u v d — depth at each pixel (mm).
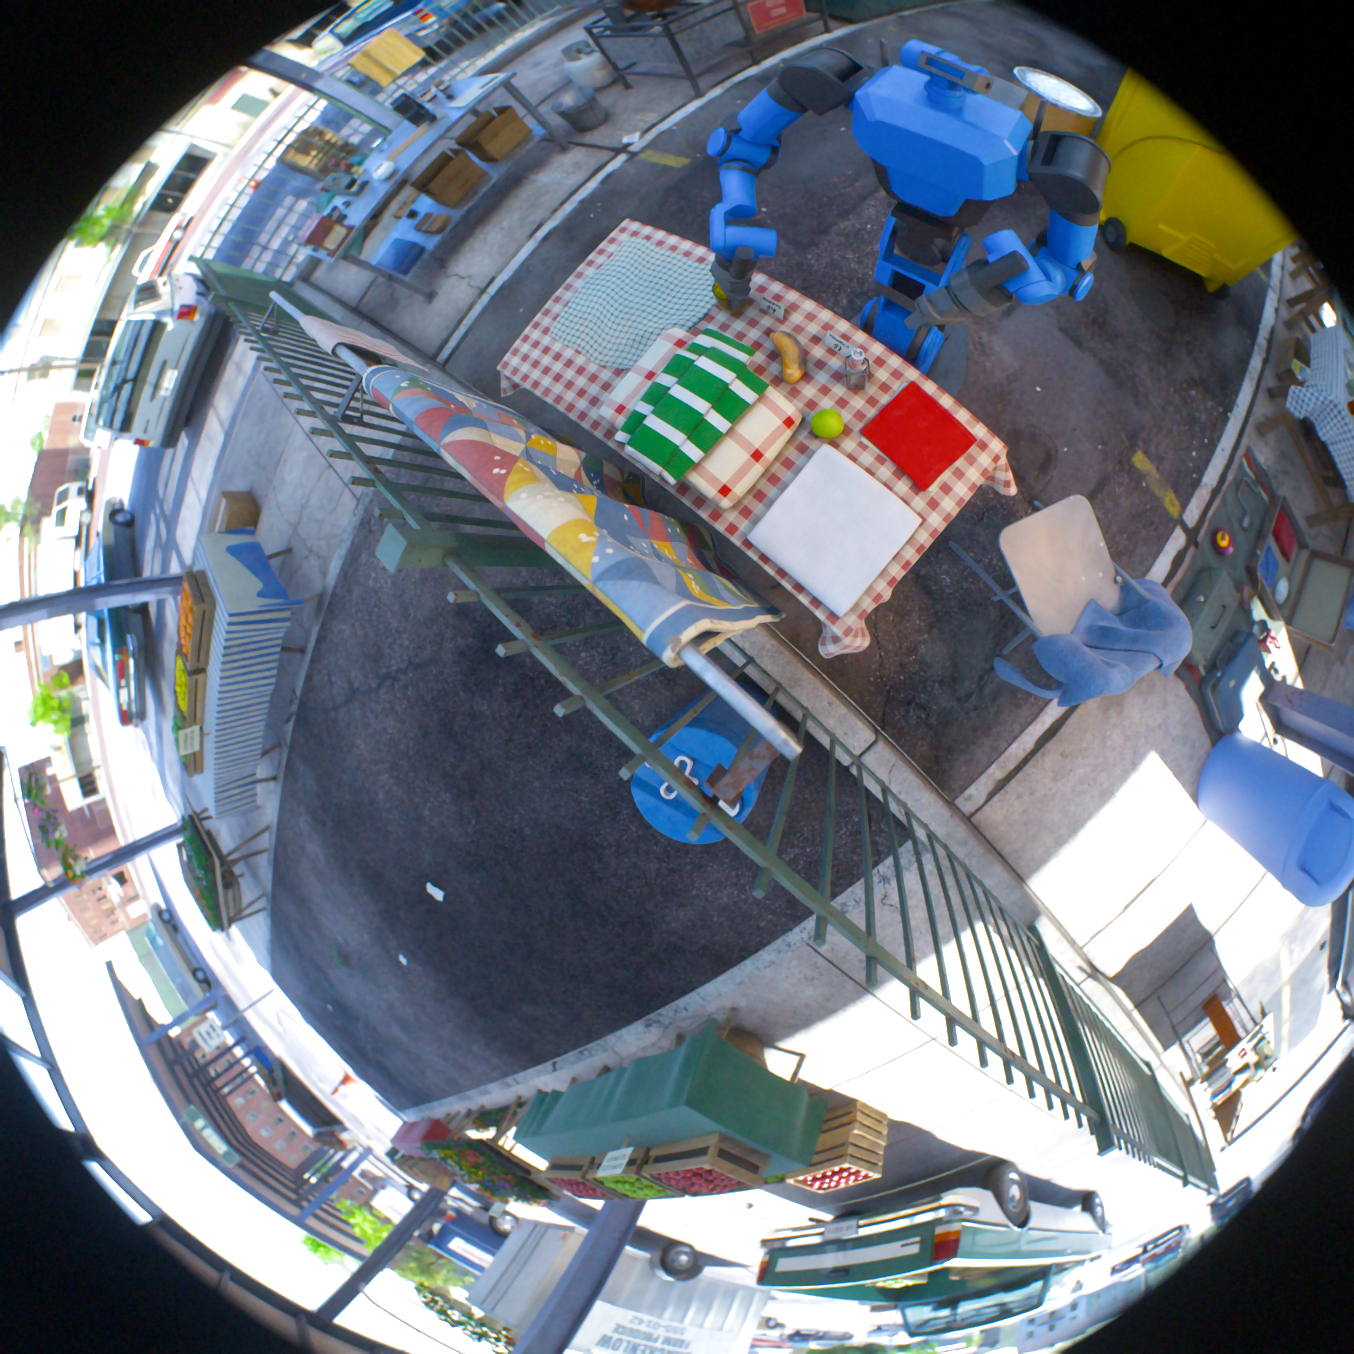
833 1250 1633
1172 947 1439
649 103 1314
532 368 1135
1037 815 1642
